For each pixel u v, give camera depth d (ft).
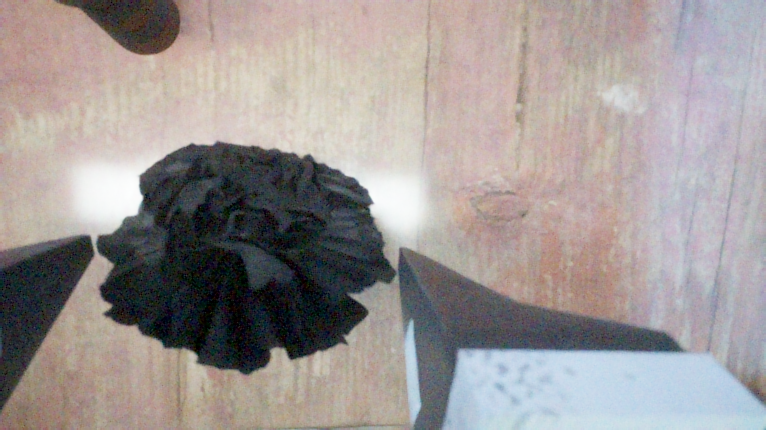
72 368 0.722
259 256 0.341
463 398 0.193
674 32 0.811
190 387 0.750
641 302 0.851
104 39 0.686
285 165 0.388
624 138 0.816
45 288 0.318
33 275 0.304
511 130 0.786
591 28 0.789
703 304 0.869
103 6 0.536
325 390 0.782
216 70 0.711
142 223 0.368
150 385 0.741
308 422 0.783
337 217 0.408
